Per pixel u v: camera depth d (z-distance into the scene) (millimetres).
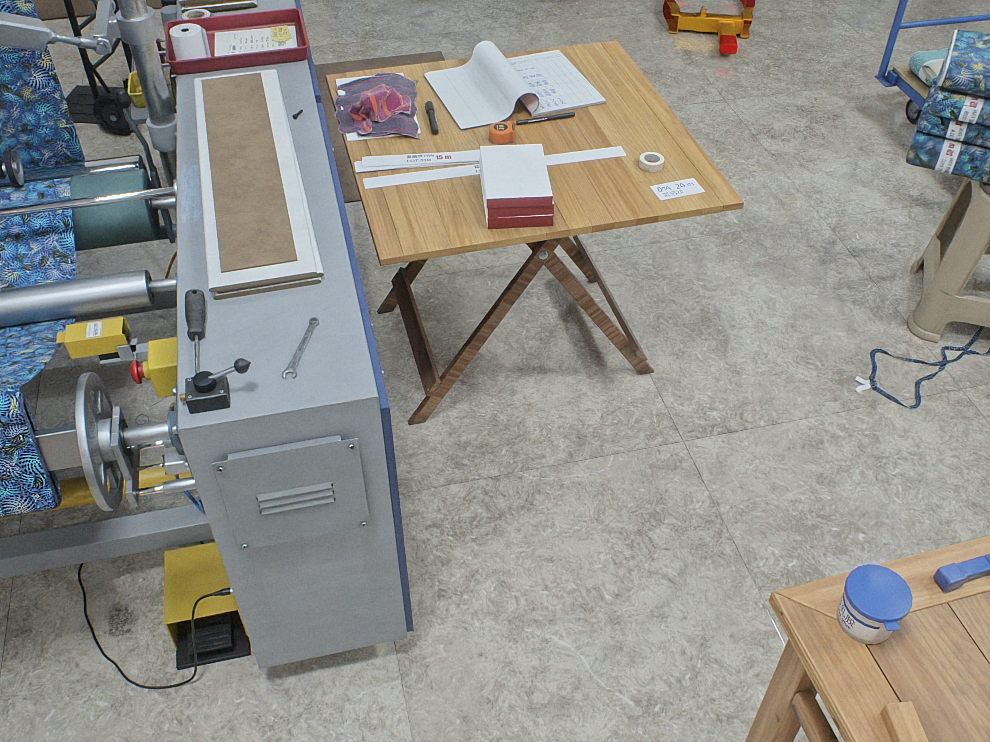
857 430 2458
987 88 2273
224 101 2007
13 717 1888
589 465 2367
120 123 3417
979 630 1169
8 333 1774
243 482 1479
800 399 2535
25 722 1881
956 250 2551
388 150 2159
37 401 2505
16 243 1893
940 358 2653
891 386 2573
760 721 1390
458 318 2754
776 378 2591
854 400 2534
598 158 2142
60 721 1883
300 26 2301
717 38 4049
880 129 3530
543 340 2690
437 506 2273
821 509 2276
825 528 2236
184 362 1493
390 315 2760
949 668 1133
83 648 1998
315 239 1695
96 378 1513
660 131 2228
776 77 3808
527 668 1977
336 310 1584
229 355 1505
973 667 1134
